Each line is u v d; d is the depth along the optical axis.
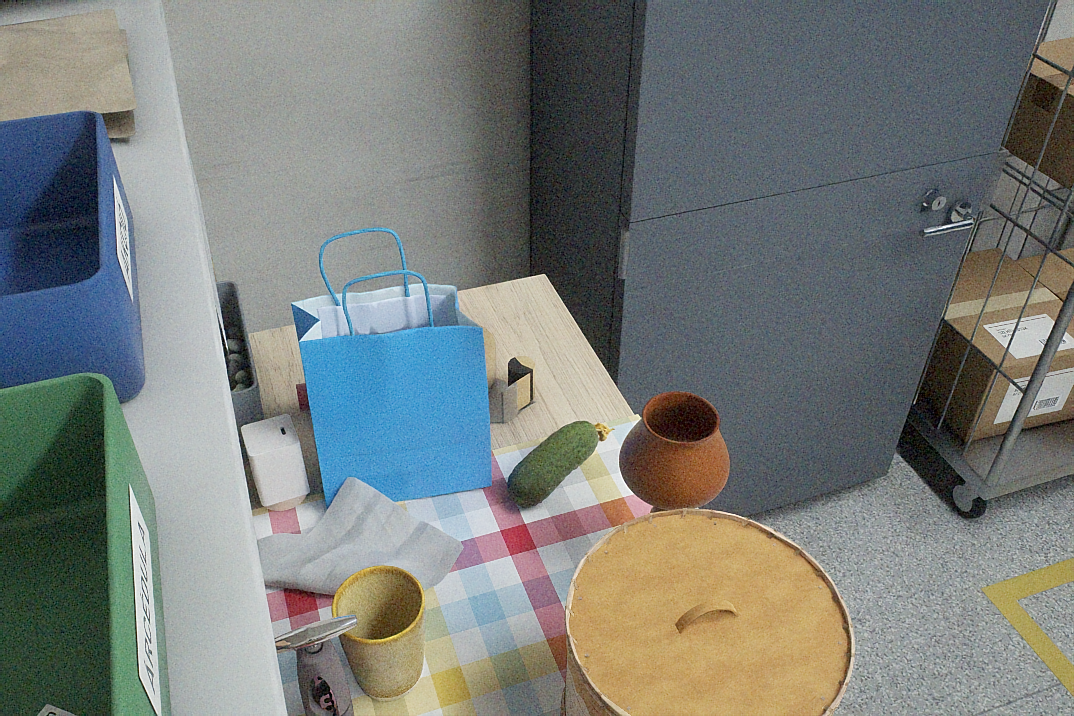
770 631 0.768
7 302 0.343
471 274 2.057
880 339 1.909
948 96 1.579
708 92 1.417
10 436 0.315
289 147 1.746
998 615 2.037
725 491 2.047
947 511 2.256
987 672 1.934
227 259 1.841
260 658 0.300
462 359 0.983
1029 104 1.843
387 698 0.887
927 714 1.864
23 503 0.333
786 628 0.770
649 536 0.841
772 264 1.679
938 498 2.287
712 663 0.746
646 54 1.344
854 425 2.059
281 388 1.226
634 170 1.458
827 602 0.789
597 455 1.135
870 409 2.042
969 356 2.123
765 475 2.061
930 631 2.007
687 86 1.398
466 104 1.812
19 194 0.468
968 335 2.140
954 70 1.550
